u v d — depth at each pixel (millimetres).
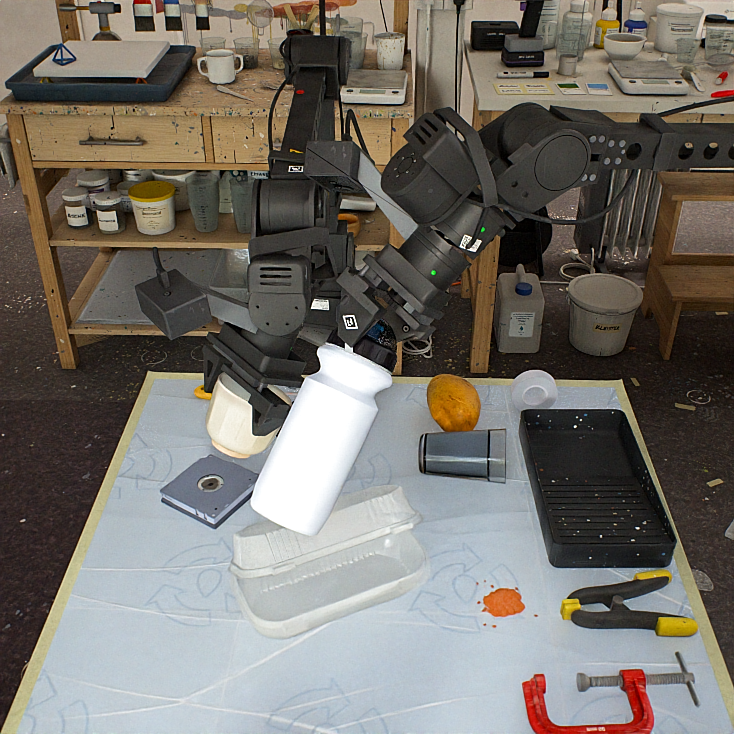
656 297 2968
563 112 760
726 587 2082
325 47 1183
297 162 942
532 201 753
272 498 780
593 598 1095
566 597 1116
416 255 777
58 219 2695
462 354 2907
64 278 3330
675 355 2906
